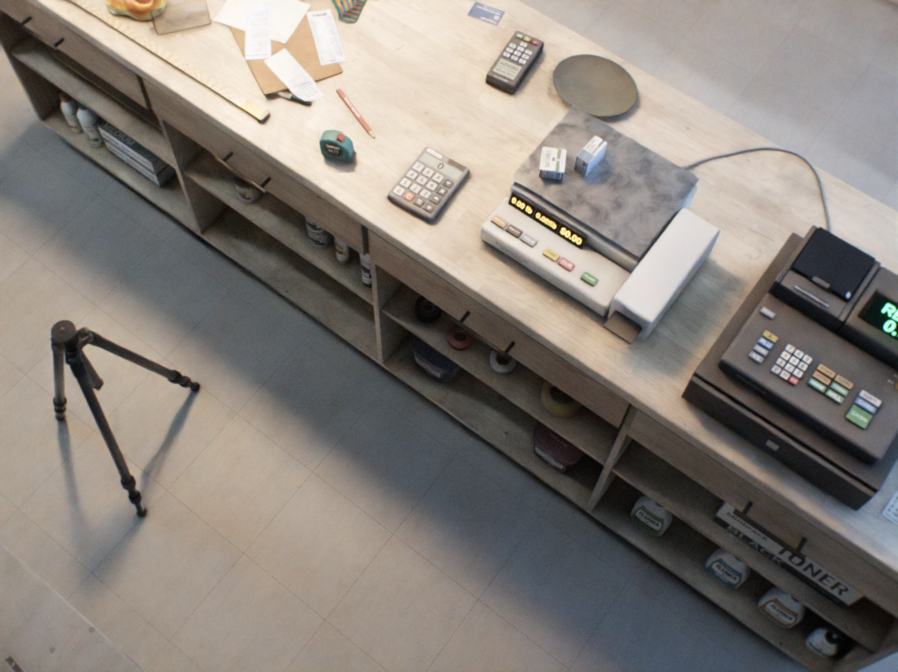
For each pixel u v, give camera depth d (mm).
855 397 2031
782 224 2395
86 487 3061
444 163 2447
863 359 2069
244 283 3383
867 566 2085
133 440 3130
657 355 2239
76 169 3594
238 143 2562
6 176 3580
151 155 3308
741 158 2482
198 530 3001
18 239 3461
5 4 2896
